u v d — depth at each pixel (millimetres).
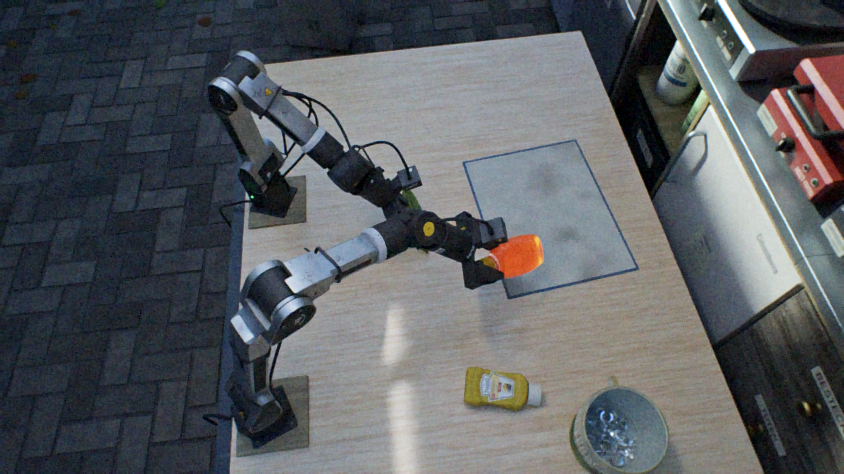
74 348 1898
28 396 1817
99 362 1869
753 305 1226
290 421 1023
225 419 1043
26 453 1720
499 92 1472
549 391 1055
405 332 1123
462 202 1288
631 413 991
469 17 2768
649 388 1054
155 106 2491
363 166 998
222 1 2878
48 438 1743
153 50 2691
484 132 1399
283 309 711
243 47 2690
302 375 1081
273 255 1224
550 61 1530
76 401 1802
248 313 749
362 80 1506
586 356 1089
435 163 1350
